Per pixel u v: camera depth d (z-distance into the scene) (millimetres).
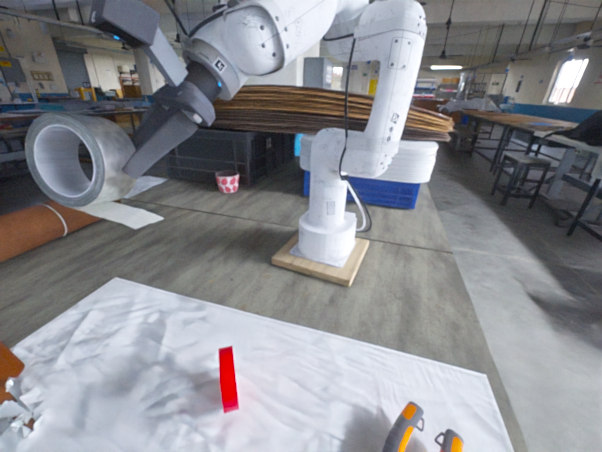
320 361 408
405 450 309
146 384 370
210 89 341
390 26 398
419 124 906
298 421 333
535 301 1657
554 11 5552
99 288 543
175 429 322
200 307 502
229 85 344
